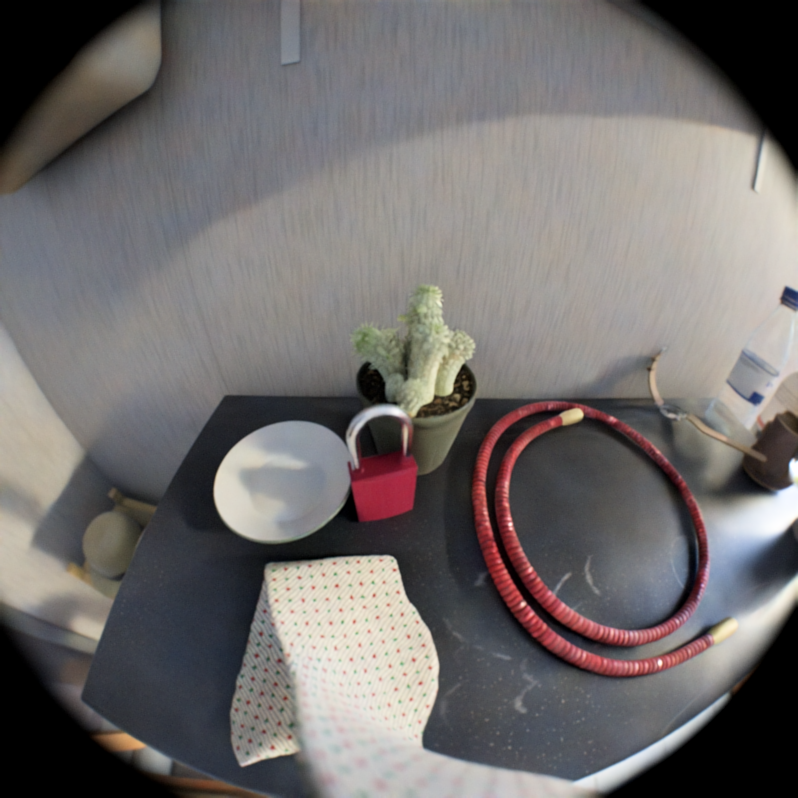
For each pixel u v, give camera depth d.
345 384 0.310
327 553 0.164
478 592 0.141
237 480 0.191
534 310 0.250
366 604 0.131
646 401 0.283
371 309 0.256
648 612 0.104
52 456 0.360
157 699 0.067
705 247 0.176
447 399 0.182
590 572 0.139
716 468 0.183
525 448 0.235
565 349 0.274
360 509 0.174
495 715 0.080
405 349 0.209
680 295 0.217
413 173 0.182
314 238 0.216
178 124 0.138
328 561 0.147
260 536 0.149
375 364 0.179
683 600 0.100
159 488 0.513
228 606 0.127
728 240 0.161
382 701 0.086
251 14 0.085
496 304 0.249
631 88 0.104
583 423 0.257
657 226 0.178
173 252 0.213
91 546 0.339
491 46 0.109
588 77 0.109
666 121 0.111
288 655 0.082
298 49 0.112
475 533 0.175
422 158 0.174
